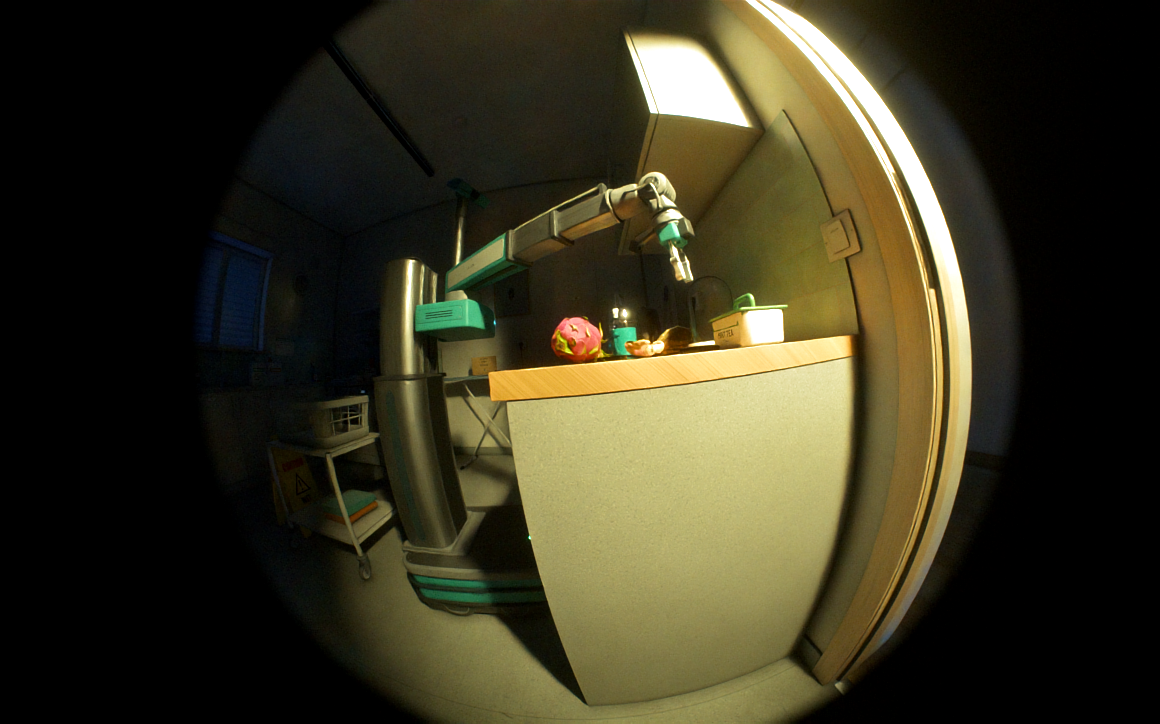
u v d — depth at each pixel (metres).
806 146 0.366
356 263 2.583
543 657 0.440
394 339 0.701
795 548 0.322
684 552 0.314
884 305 0.288
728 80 0.478
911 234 0.203
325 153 1.173
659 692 0.283
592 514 0.312
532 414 0.317
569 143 2.176
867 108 0.204
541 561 0.303
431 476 0.698
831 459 0.334
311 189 1.452
